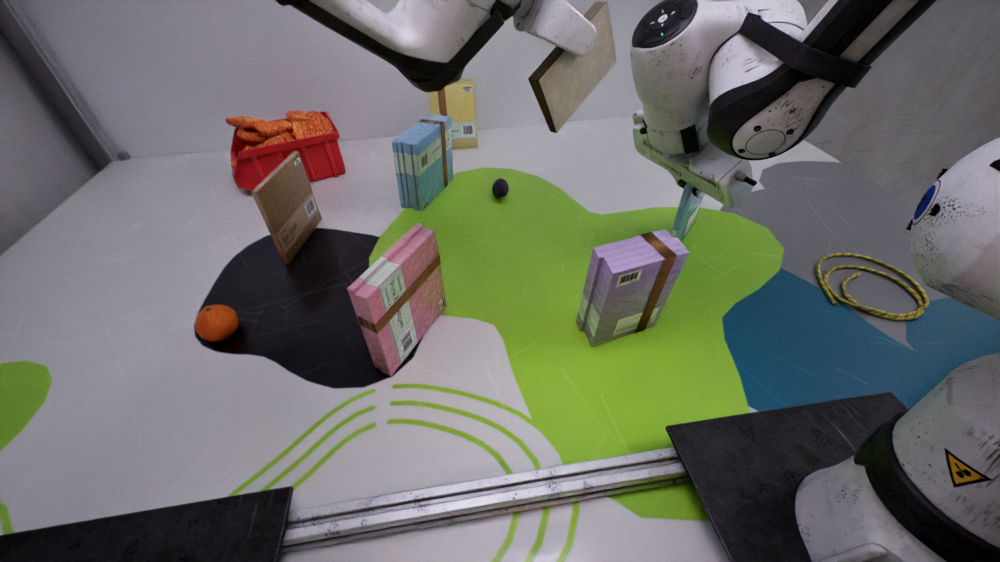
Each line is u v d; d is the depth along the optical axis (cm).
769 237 84.9
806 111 40.9
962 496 29.4
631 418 56.2
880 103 149.4
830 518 39.5
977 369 29.9
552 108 68.7
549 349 65.1
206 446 54.7
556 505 48.3
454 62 51.0
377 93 118.1
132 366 64.7
